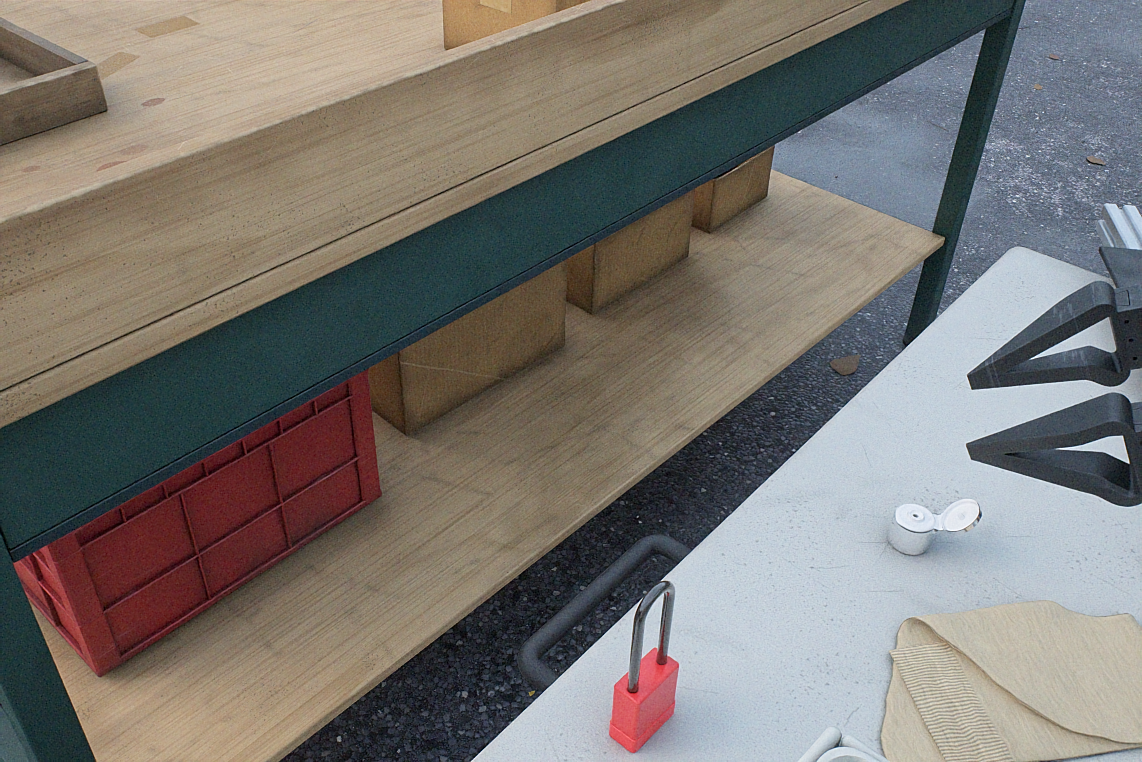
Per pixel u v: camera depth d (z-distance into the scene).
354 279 0.909
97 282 0.689
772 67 1.270
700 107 1.192
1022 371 0.558
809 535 0.734
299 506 1.320
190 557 1.215
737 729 0.612
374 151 0.816
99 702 1.173
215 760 1.122
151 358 0.789
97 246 0.678
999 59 1.809
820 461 0.793
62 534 0.798
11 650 0.803
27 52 1.030
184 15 1.202
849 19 1.286
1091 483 0.496
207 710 1.169
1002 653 0.650
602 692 0.629
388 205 0.852
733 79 1.151
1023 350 0.550
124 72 1.072
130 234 0.692
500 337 1.583
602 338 1.735
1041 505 0.763
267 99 1.031
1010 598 0.694
